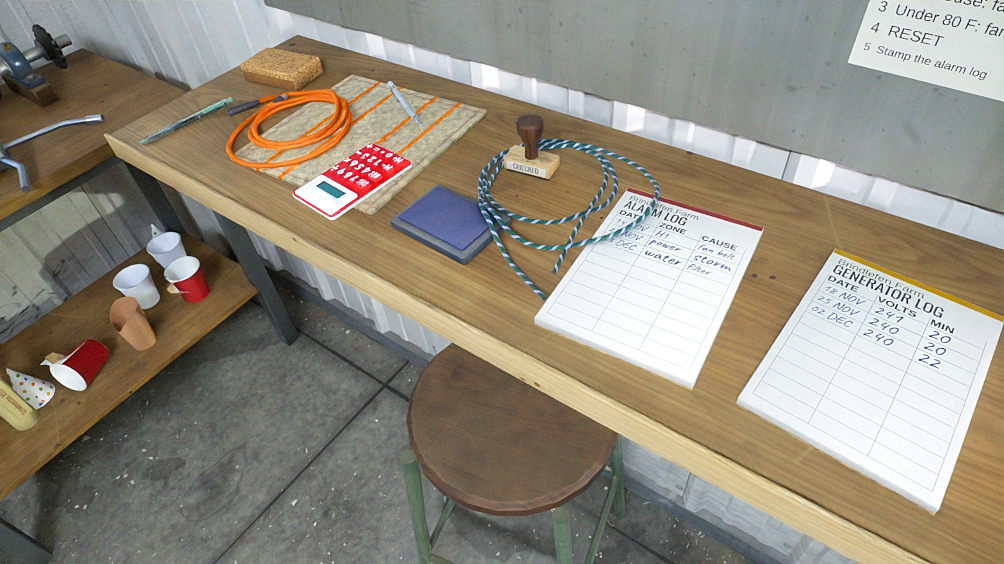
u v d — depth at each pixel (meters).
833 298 0.545
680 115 0.691
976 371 0.481
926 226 0.616
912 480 0.423
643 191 0.686
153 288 1.551
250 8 1.131
